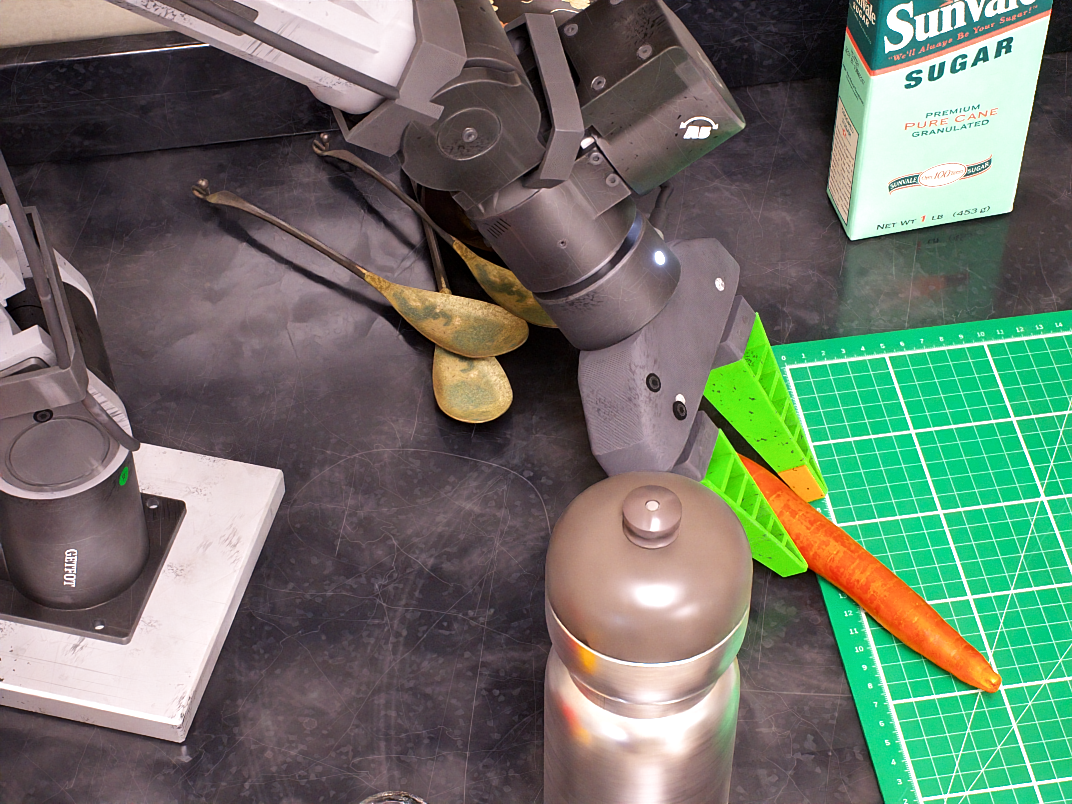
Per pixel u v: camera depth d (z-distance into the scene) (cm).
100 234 127.1
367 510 115.1
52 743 106.5
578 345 105.0
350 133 93.9
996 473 116.2
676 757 91.0
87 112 128.4
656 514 85.2
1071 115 133.2
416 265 125.7
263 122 130.9
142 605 108.8
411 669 109.1
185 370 120.9
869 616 110.7
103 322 123.0
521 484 116.1
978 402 119.1
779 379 112.4
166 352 121.7
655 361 103.2
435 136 94.1
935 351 121.3
